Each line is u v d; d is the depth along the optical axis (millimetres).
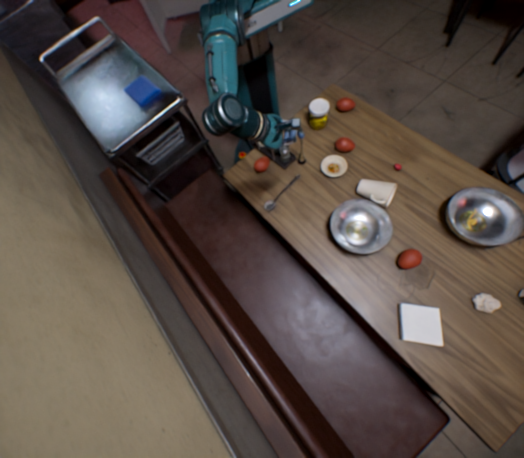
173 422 416
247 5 715
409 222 931
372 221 944
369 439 933
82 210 709
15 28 2048
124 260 685
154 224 978
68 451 262
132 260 741
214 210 1420
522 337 747
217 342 746
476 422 701
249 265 1264
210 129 505
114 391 363
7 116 742
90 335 402
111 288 548
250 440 570
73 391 313
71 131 1248
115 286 568
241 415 619
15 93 957
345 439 946
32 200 538
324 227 988
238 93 1295
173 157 1534
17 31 2066
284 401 686
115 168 1498
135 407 374
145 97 1272
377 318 839
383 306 849
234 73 496
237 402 651
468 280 827
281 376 813
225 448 481
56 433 265
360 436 941
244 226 1347
